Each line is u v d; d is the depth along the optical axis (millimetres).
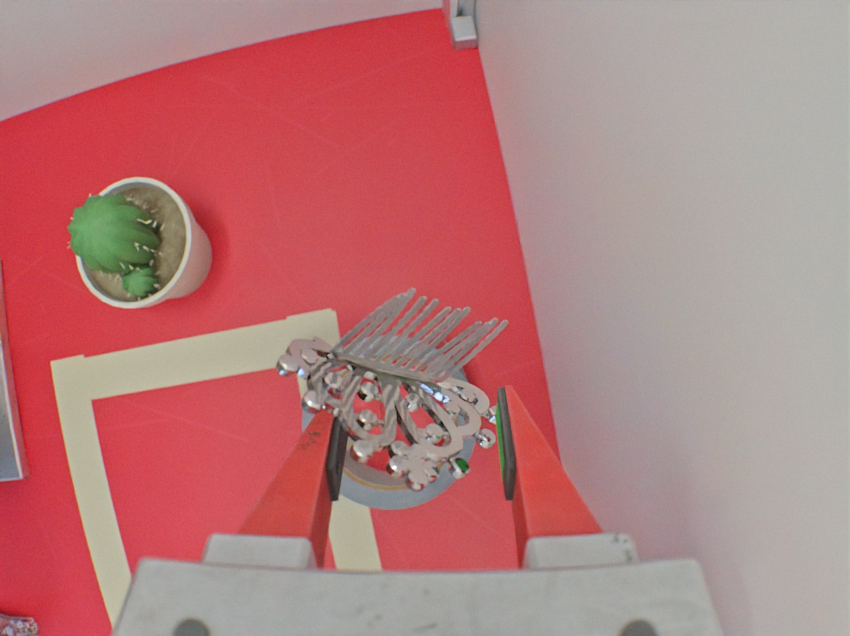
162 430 424
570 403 359
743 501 150
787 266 115
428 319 428
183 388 426
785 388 123
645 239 195
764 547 139
